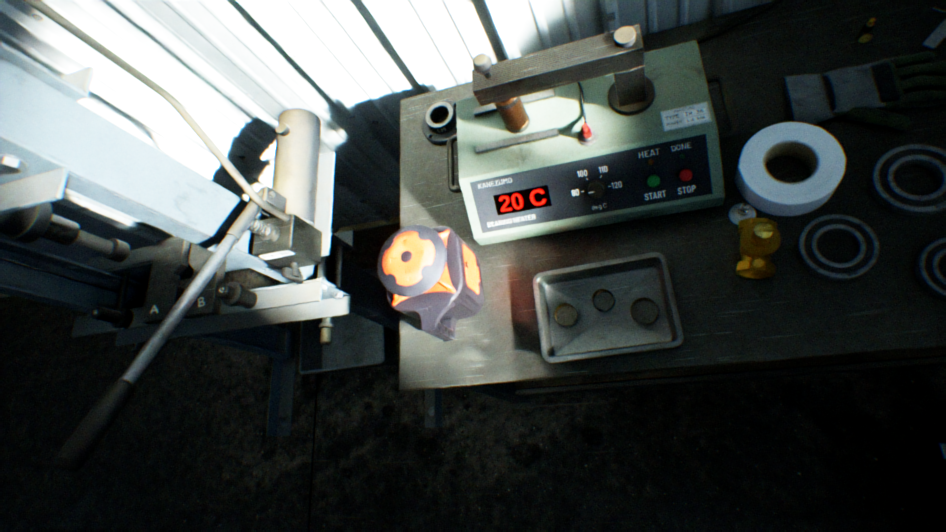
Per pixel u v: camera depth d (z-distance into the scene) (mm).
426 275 914
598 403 1755
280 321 1412
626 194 973
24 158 727
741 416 1606
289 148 1146
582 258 1041
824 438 1520
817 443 1522
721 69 1071
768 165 979
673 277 971
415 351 1097
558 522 1681
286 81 1324
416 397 1976
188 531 2118
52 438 2527
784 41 1045
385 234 2191
